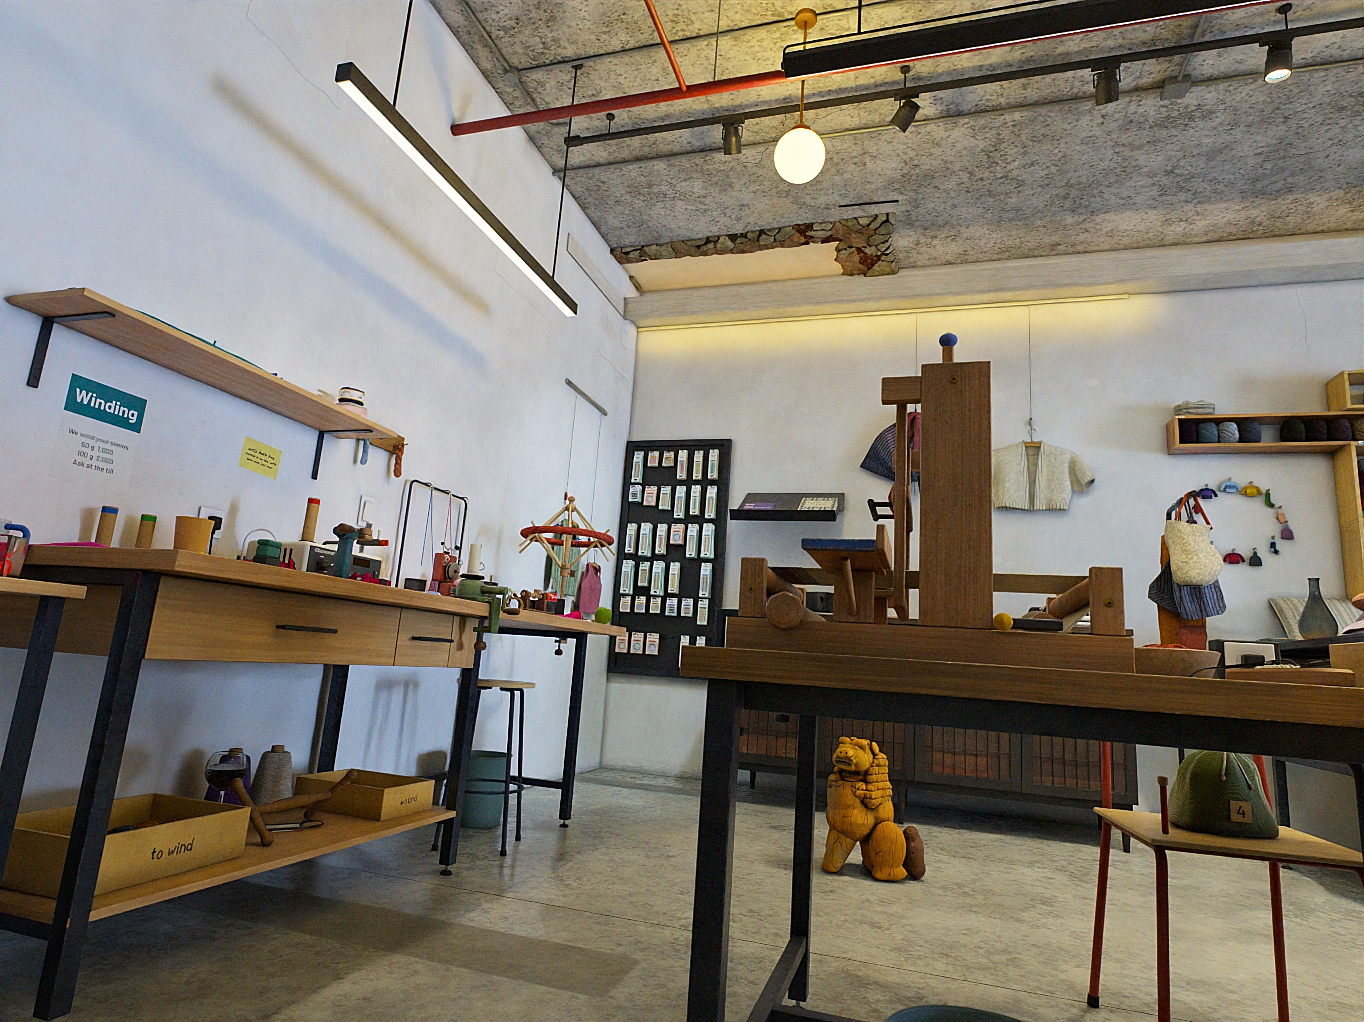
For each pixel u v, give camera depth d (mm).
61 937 1361
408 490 3193
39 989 1352
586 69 3618
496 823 3181
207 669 2308
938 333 5012
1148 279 4424
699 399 5422
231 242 2375
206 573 1497
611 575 5248
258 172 2469
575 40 3452
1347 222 4350
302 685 2659
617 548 5346
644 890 2446
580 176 4428
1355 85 3393
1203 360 4512
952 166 4115
